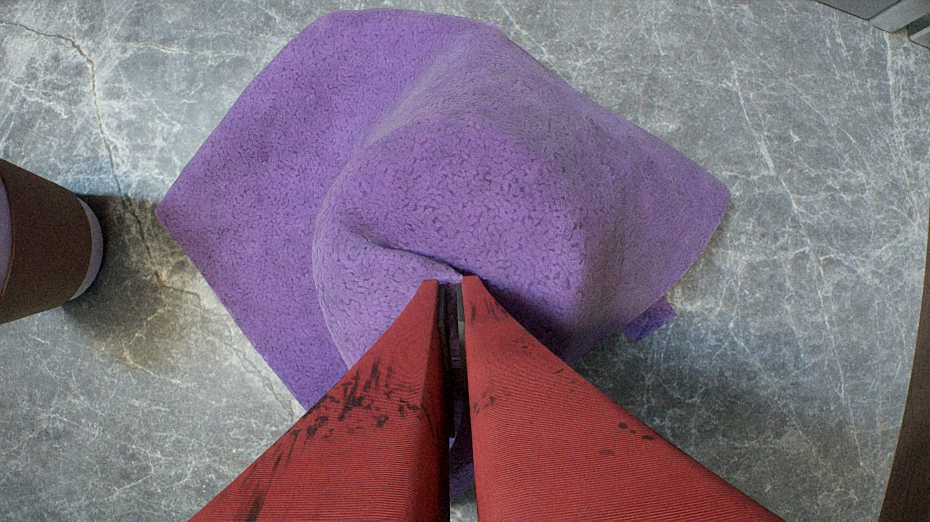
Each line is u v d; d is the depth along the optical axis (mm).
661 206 184
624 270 172
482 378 79
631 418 64
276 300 226
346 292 140
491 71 169
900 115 231
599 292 158
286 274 226
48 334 228
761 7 232
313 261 145
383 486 56
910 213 230
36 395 227
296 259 225
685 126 230
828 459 227
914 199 230
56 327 228
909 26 230
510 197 144
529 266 145
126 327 228
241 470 227
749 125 231
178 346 228
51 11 232
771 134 231
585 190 152
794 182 230
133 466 227
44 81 231
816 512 226
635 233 172
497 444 62
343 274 138
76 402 227
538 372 78
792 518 226
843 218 230
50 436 227
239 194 221
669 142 230
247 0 232
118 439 227
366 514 51
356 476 58
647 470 54
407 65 205
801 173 230
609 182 163
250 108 211
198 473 227
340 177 145
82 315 228
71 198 205
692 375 228
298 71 210
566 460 57
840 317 229
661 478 52
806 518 226
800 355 228
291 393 226
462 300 116
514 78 168
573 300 145
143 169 230
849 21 232
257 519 51
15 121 231
